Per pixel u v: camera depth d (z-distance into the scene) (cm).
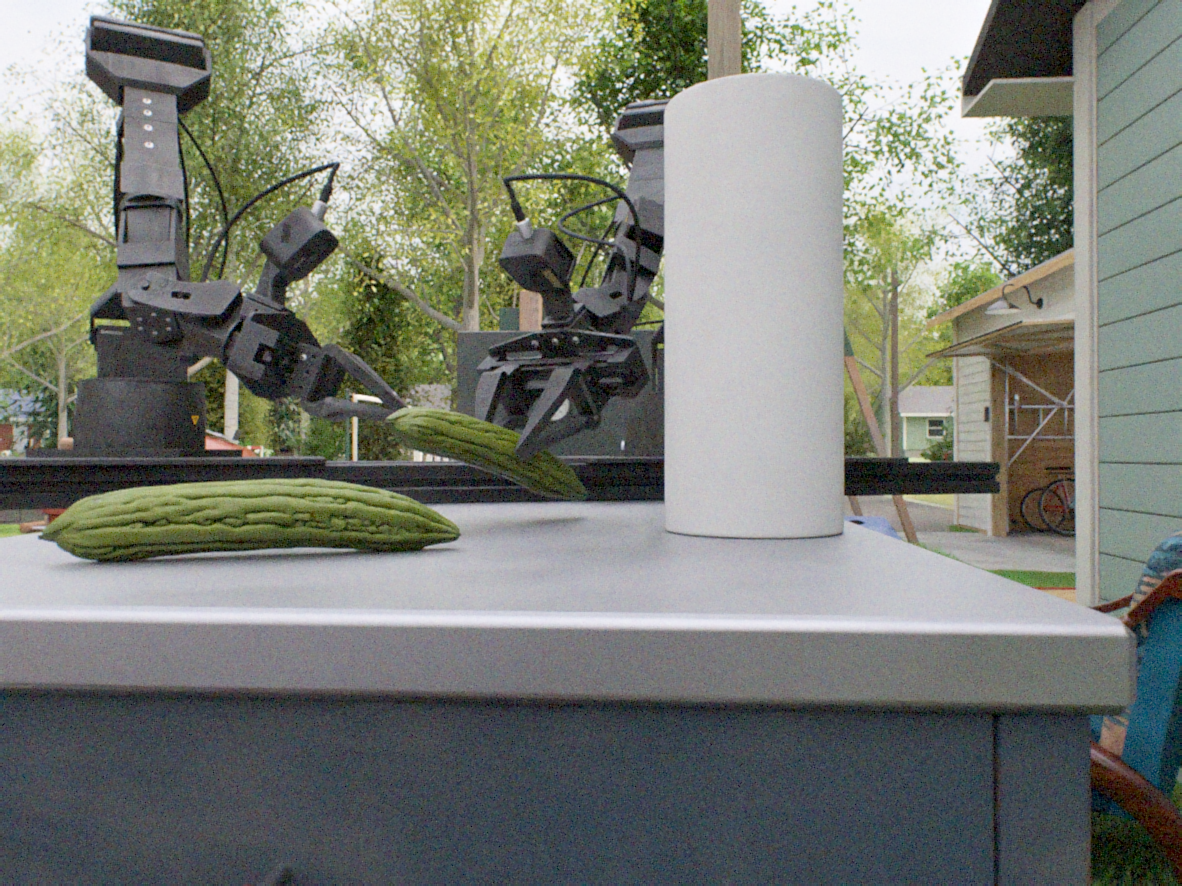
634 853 29.6
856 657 28.1
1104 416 301.8
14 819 31.2
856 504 1140.3
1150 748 182.9
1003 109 345.3
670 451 58.0
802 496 54.1
